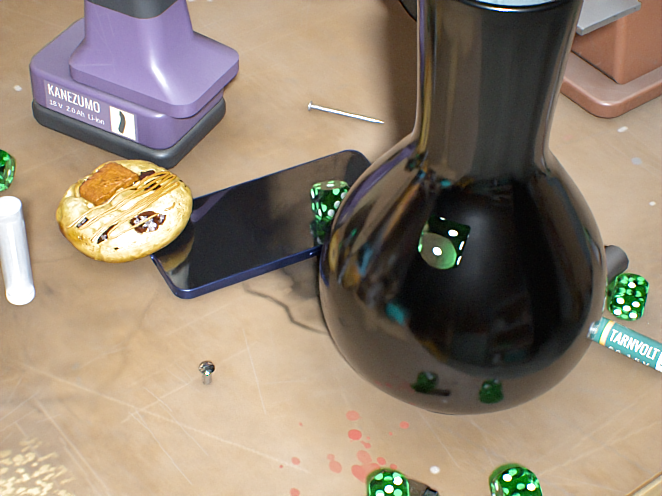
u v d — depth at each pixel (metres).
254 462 0.729
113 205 0.824
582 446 0.743
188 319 0.801
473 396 0.702
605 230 0.867
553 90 0.640
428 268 0.677
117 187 0.833
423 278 0.678
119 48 0.861
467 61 0.616
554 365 0.705
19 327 0.792
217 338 0.791
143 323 0.798
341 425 0.749
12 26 1.004
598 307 0.716
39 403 0.752
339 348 0.739
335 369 0.777
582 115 0.950
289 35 1.005
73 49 0.908
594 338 0.790
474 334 0.680
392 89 0.963
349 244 0.707
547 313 0.686
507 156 0.654
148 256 0.837
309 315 0.806
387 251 0.687
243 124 0.930
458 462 0.733
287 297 0.816
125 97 0.869
